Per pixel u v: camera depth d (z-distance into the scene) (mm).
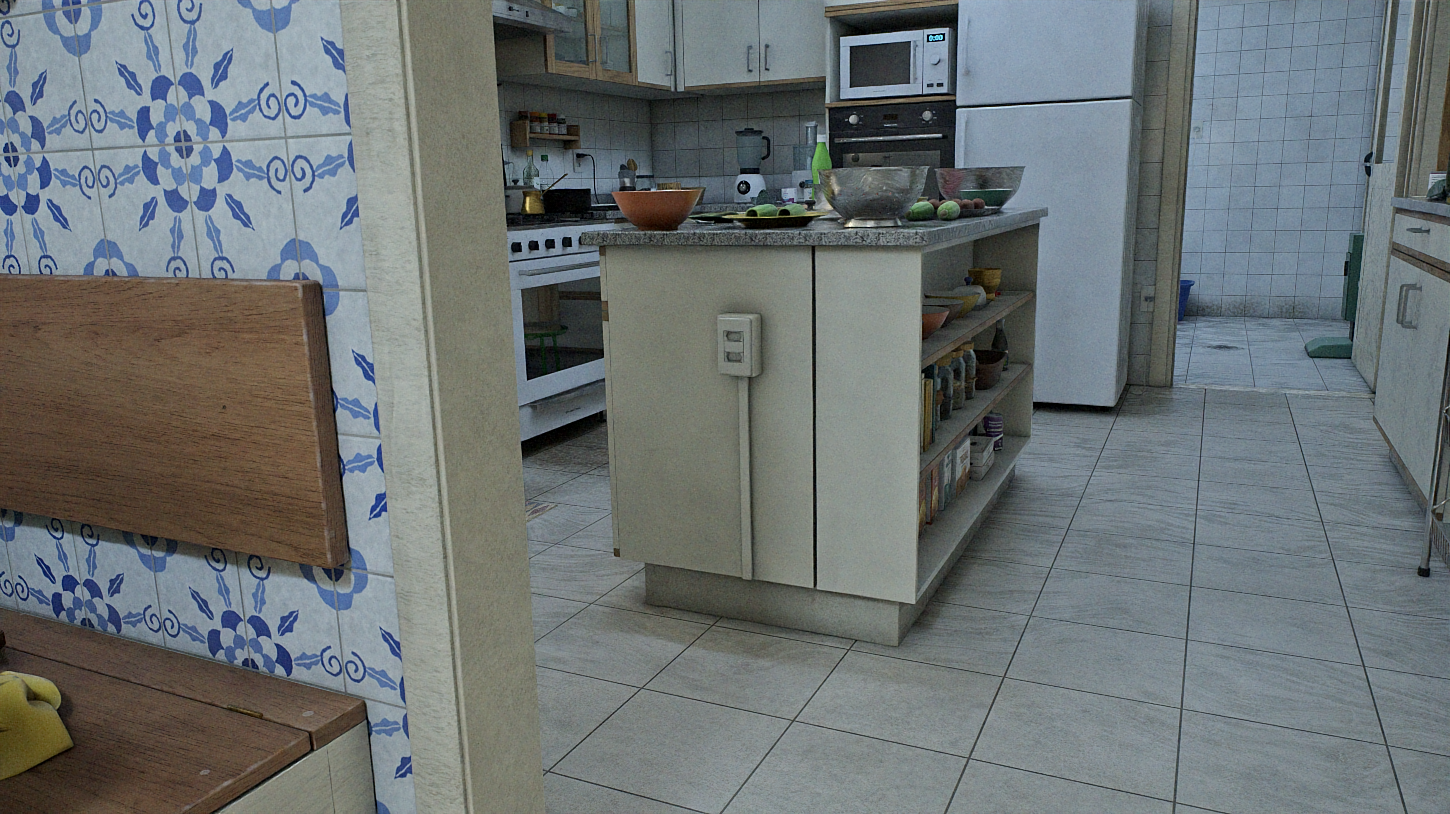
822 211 2617
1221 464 3582
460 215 1007
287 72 1002
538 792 1199
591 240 2299
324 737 1080
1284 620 2323
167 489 1162
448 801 1087
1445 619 2307
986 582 2586
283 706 1118
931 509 2598
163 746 1043
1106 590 2517
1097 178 4182
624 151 5594
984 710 1962
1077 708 1961
